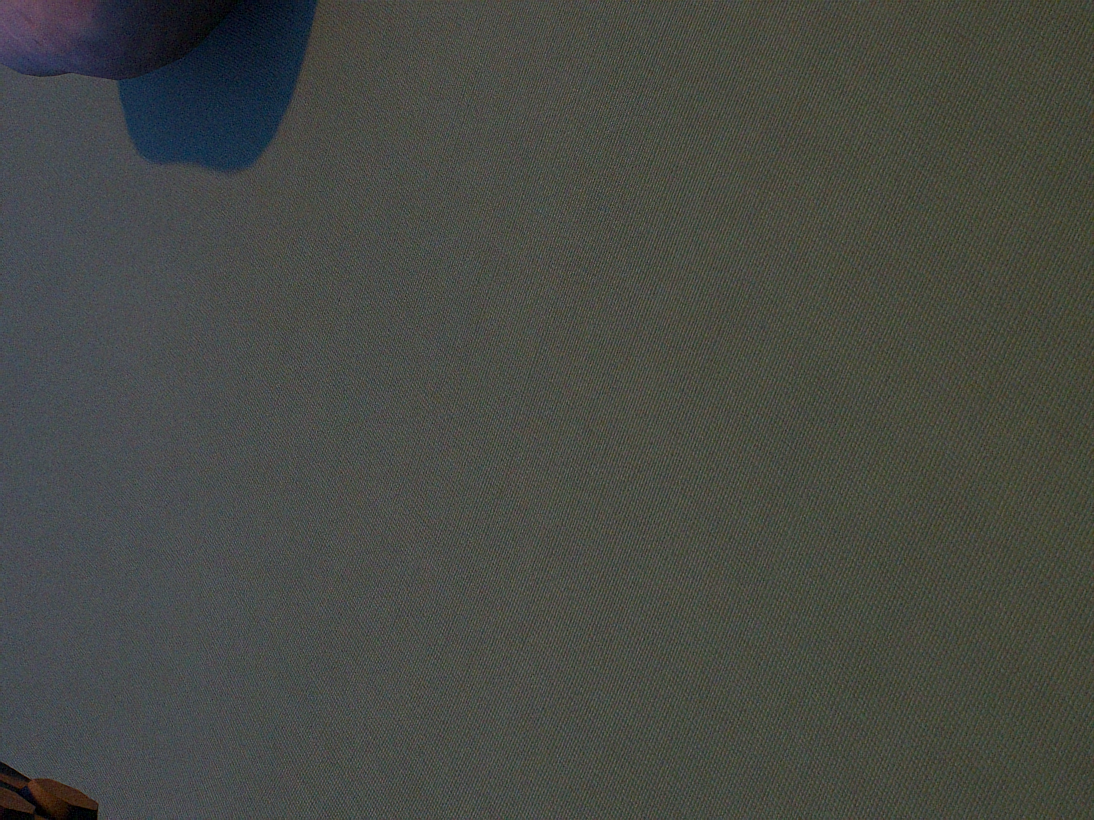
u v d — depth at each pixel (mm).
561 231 259
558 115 263
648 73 248
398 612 278
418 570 275
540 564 252
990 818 189
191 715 322
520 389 261
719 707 222
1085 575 184
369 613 284
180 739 323
